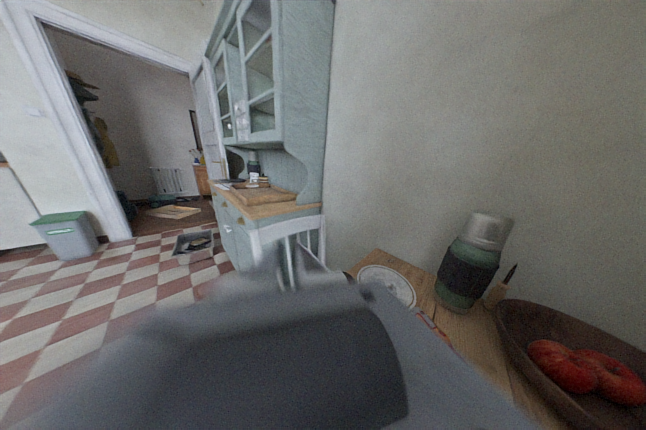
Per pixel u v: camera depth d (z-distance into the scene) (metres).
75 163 1.398
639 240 0.324
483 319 0.418
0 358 0.740
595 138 0.336
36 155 1.275
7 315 0.917
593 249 0.364
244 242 0.937
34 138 1.249
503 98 0.415
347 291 0.072
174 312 0.053
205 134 1.767
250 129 0.912
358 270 0.565
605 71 0.315
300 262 0.115
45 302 1.009
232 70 1.006
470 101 0.459
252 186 1.285
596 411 0.261
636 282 0.335
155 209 2.522
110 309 1.006
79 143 1.391
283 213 0.798
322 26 0.672
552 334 0.364
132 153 2.772
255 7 0.709
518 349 0.278
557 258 0.403
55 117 1.273
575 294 0.394
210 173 2.043
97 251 1.522
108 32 1.338
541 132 0.383
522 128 0.402
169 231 2.013
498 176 0.449
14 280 1.139
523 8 0.367
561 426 0.245
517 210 0.435
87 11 1.256
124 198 2.132
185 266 1.438
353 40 0.675
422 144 0.567
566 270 0.396
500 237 0.343
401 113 0.597
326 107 0.820
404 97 0.579
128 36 1.406
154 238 1.828
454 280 0.402
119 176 2.741
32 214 1.353
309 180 0.884
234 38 0.912
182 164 3.301
